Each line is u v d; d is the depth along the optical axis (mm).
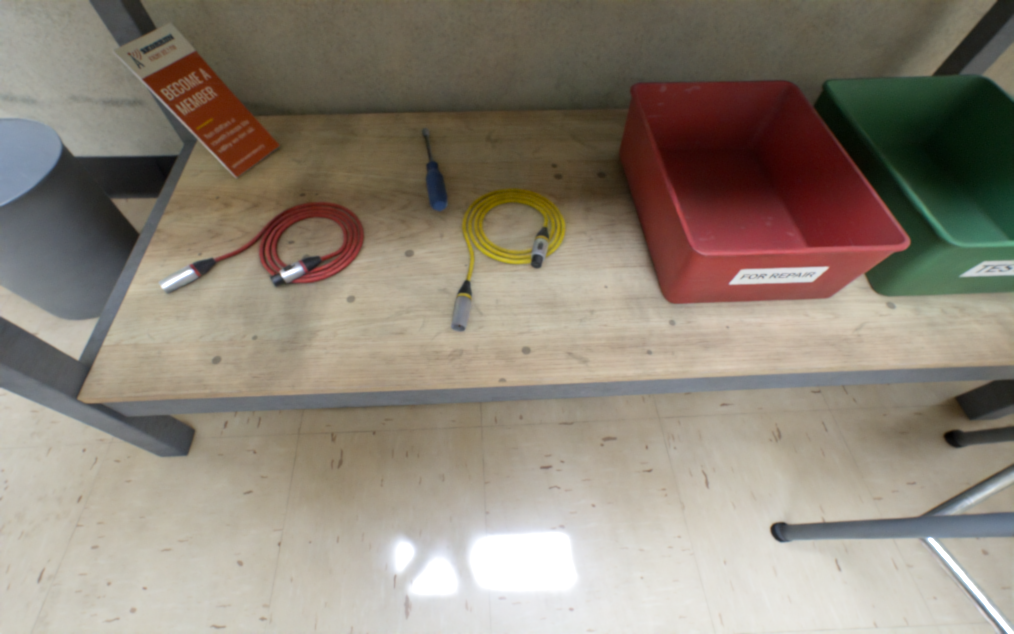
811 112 665
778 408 800
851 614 639
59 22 752
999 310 623
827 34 833
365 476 727
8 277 743
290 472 728
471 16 774
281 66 827
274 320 596
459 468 736
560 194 731
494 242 674
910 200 572
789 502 716
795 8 792
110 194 1046
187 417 773
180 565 656
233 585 643
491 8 765
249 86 855
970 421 794
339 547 671
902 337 598
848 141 665
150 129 919
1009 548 689
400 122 825
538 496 715
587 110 854
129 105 875
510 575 656
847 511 711
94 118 894
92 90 848
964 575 486
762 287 590
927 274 583
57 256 748
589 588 649
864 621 635
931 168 774
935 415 799
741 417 790
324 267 637
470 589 646
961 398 805
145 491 709
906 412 801
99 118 895
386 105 904
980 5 809
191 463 732
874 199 568
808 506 714
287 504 702
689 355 578
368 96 885
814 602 645
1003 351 589
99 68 815
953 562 492
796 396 813
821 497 721
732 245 674
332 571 654
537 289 629
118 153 963
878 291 632
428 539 679
